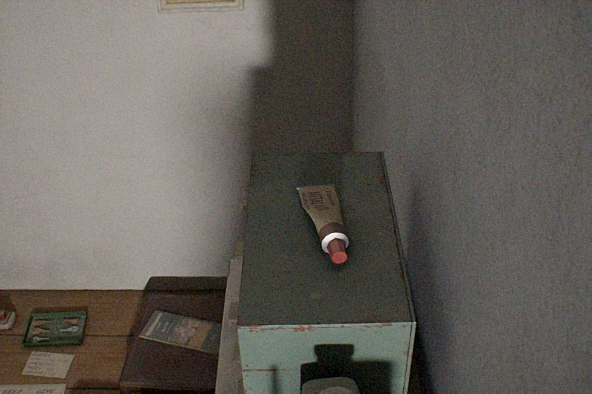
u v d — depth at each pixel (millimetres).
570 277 317
